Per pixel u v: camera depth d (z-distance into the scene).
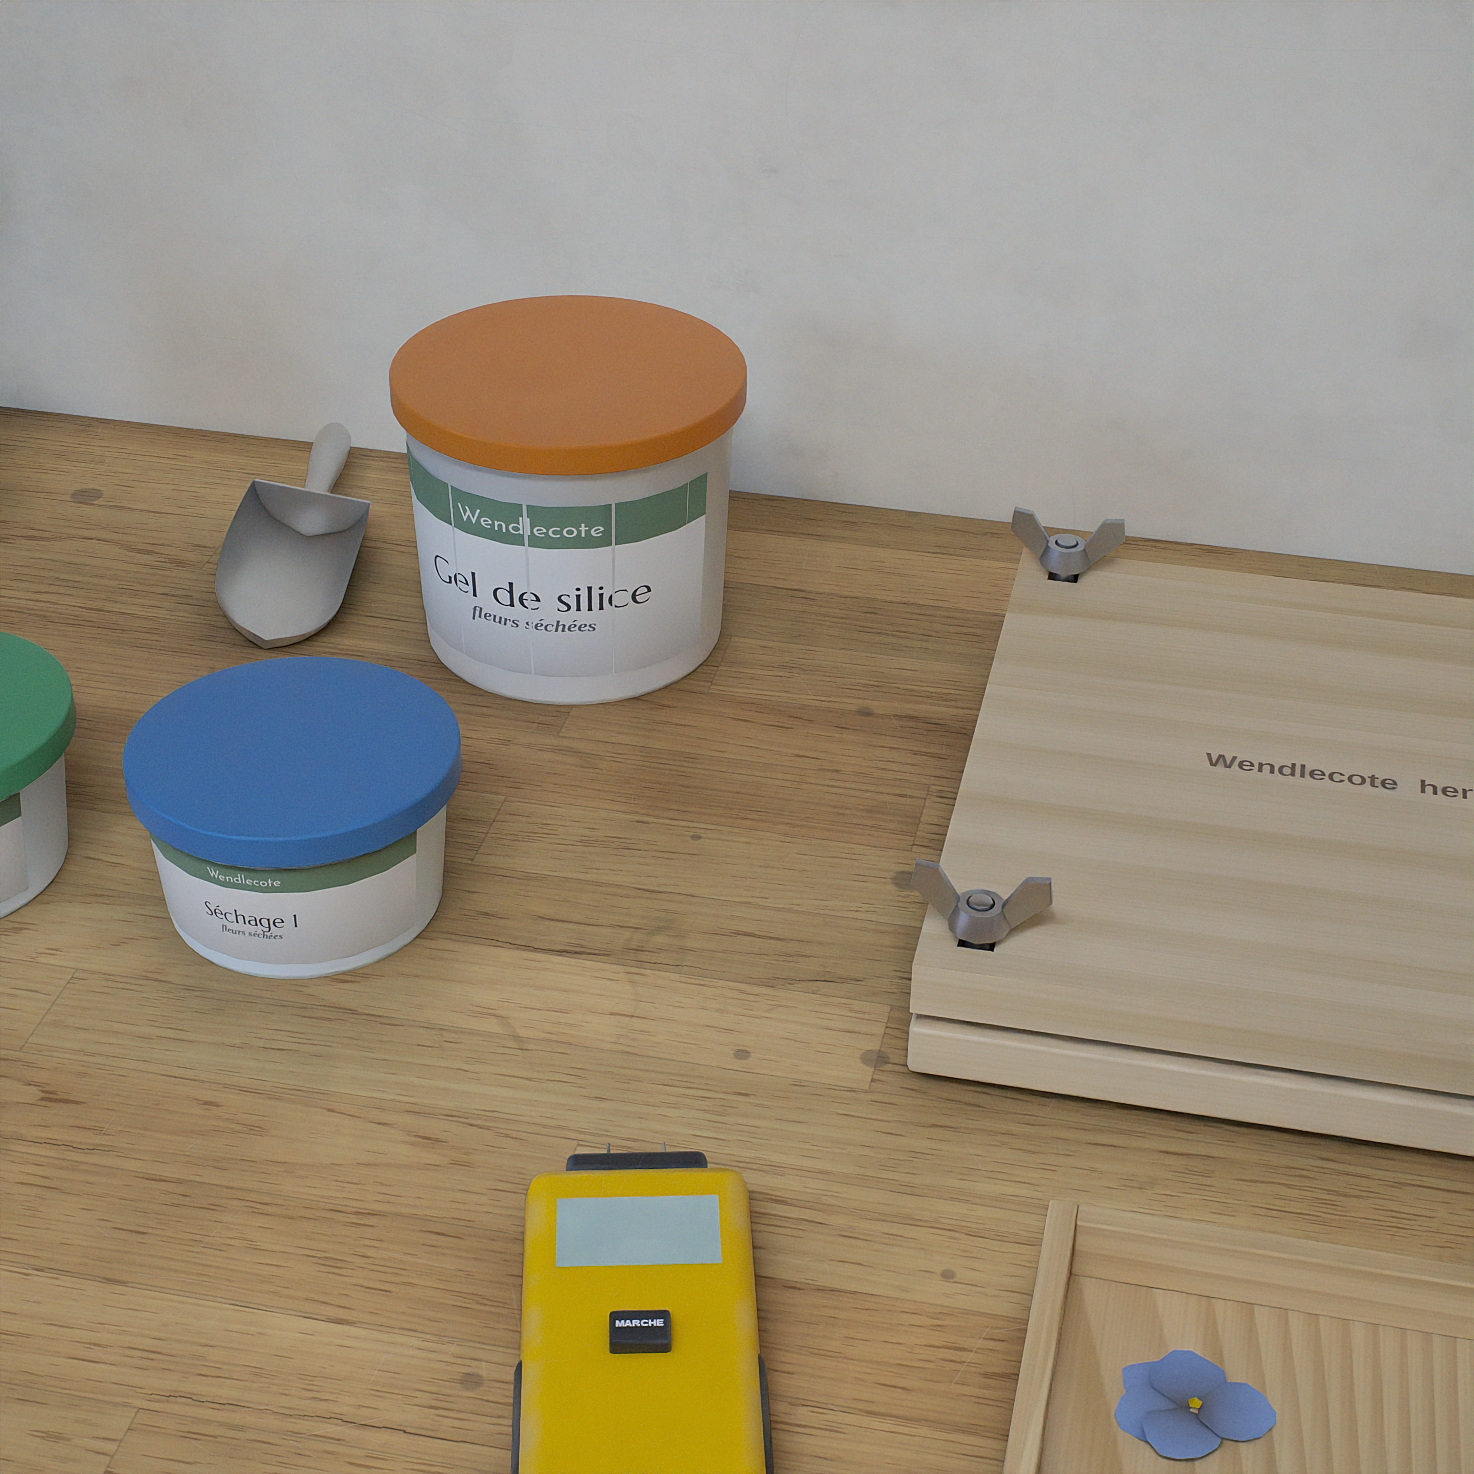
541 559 0.939
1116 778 0.855
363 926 0.831
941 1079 0.801
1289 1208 0.755
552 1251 0.700
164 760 0.831
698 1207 0.714
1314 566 1.073
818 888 0.882
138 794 0.815
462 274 1.100
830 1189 0.759
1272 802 0.844
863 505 1.113
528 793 0.927
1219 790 0.850
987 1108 0.790
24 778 0.835
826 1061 0.807
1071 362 1.062
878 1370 0.701
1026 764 0.861
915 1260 0.736
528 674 0.969
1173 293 1.037
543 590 0.946
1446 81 0.970
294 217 1.102
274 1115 0.783
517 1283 0.726
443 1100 0.789
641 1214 0.711
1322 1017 0.753
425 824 0.832
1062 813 0.838
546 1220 0.710
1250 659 0.919
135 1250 0.735
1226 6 0.973
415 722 0.851
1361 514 1.070
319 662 0.882
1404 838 0.829
